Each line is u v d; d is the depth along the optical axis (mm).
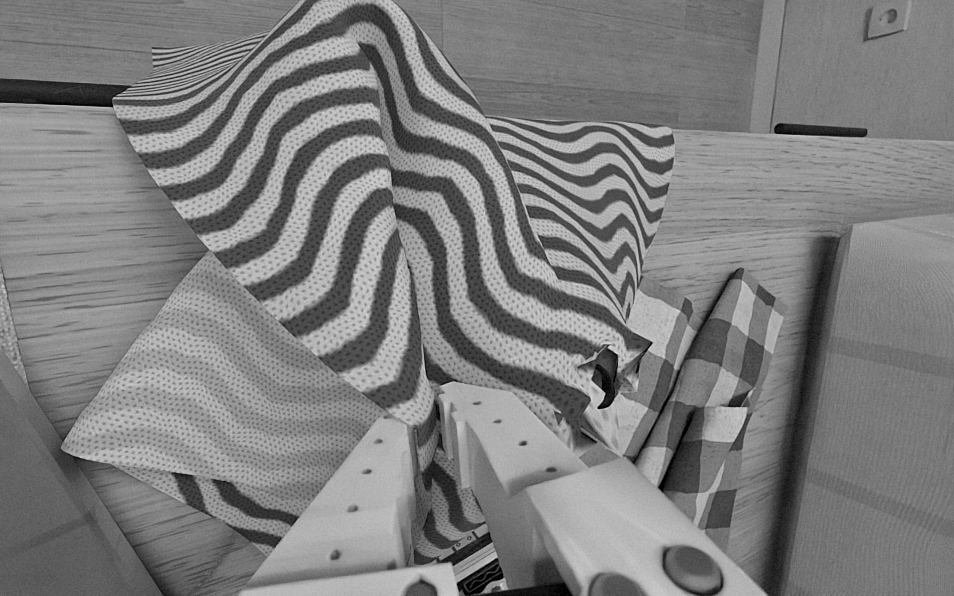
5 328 137
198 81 169
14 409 131
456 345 134
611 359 132
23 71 792
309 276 120
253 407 150
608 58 1318
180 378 142
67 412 148
